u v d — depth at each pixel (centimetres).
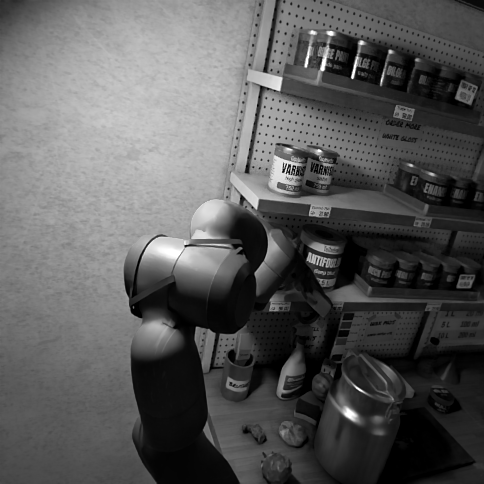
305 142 144.0
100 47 113.4
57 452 152.9
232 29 123.6
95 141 121.1
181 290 59.6
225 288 57.8
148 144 126.5
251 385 159.5
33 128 114.4
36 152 116.7
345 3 132.8
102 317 140.7
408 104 122.3
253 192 118.0
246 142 133.5
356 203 133.4
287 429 139.7
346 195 140.4
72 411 149.1
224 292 57.6
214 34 122.4
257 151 139.0
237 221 68.0
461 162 171.8
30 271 127.3
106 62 115.1
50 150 117.8
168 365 57.9
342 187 150.4
